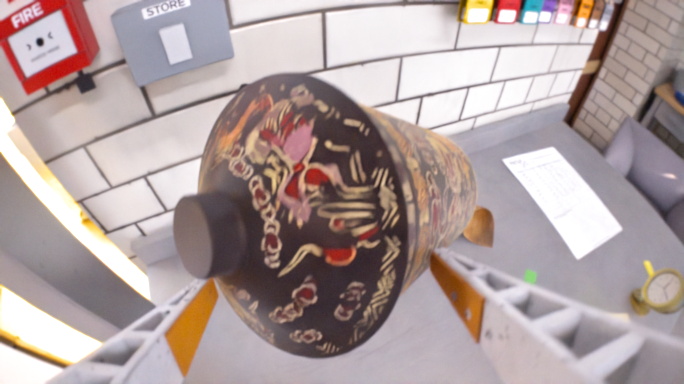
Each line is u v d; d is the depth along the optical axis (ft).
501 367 0.174
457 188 0.385
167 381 0.176
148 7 0.757
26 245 0.614
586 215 1.822
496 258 1.651
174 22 0.836
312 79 0.240
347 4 1.152
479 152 2.265
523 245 1.699
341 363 1.306
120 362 0.171
